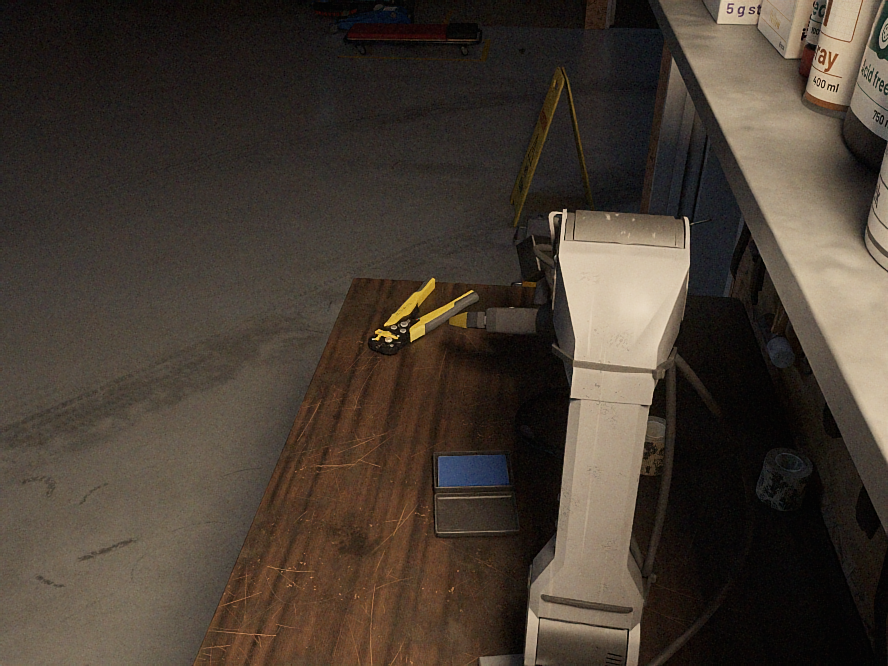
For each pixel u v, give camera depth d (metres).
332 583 0.814
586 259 0.508
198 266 3.173
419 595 0.801
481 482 0.912
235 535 2.024
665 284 0.500
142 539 2.014
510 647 0.753
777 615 0.782
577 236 0.517
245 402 2.464
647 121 4.557
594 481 0.535
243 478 2.191
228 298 2.972
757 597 0.800
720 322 1.213
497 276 3.104
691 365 1.122
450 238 3.369
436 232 3.416
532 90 5.036
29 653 1.752
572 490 0.541
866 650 0.751
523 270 0.933
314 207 3.623
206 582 1.904
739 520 0.884
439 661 0.741
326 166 4.020
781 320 0.911
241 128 4.473
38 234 3.402
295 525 0.878
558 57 5.656
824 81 0.533
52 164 4.038
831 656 0.746
